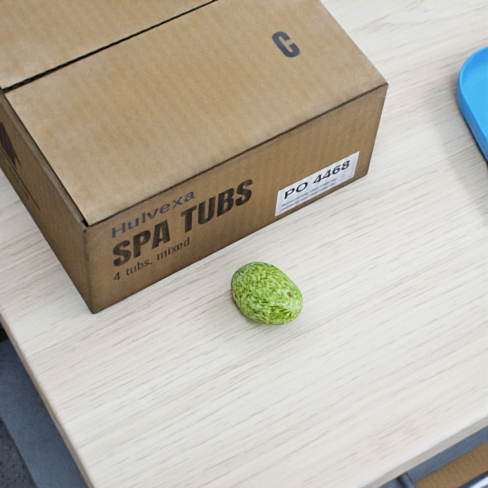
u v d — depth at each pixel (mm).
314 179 827
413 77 922
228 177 759
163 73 771
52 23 787
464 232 849
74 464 1483
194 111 757
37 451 1489
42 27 785
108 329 794
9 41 777
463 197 865
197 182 742
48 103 754
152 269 795
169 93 763
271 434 761
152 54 779
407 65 928
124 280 785
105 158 735
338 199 858
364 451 758
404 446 761
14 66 765
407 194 864
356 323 806
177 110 757
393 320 809
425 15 956
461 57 935
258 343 794
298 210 852
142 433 757
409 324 808
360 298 816
